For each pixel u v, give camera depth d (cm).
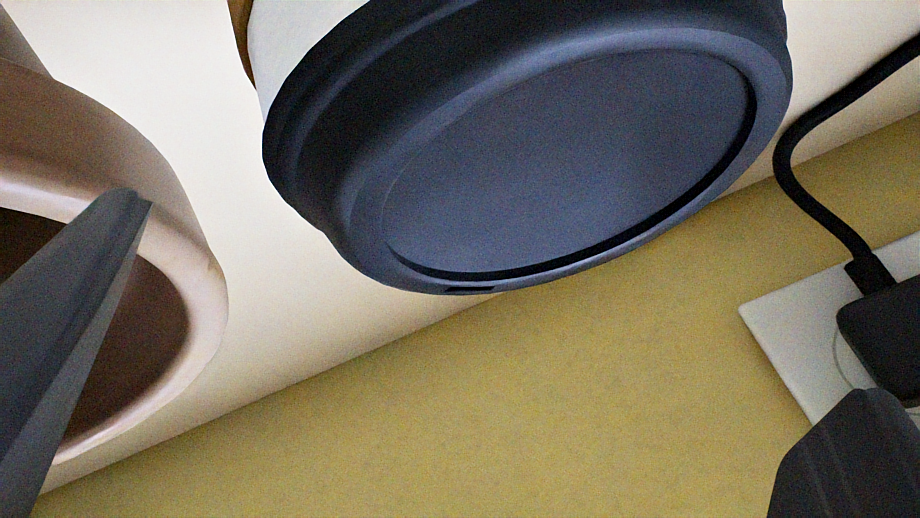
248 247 32.2
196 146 26.9
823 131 37.6
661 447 37.2
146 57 23.4
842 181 38.8
